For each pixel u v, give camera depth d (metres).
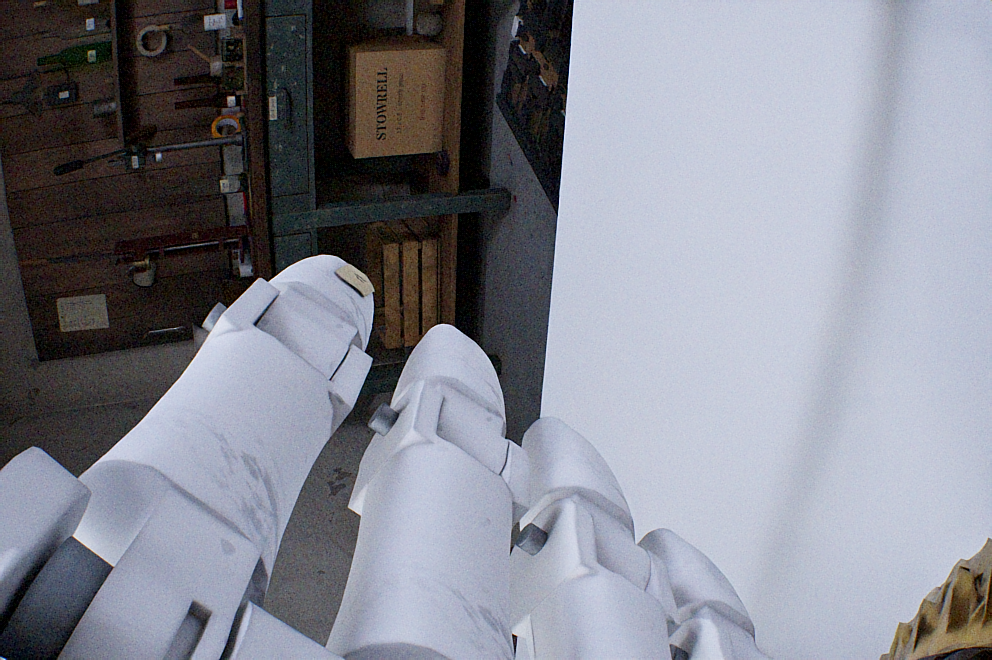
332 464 2.873
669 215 0.430
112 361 3.036
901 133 0.263
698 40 0.375
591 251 0.526
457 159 2.557
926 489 0.273
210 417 0.053
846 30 0.278
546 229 2.438
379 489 0.071
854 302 0.304
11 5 2.209
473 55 2.823
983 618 0.114
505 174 2.693
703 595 0.091
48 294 2.767
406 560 0.057
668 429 0.462
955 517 0.259
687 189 0.410
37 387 2.950
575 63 0.505
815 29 0.295
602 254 0.512
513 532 2.602
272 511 0.050
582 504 0.090
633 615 0.071
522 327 2.739
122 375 3.081
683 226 0.419
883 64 0.264
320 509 2.653
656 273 0.452
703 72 0.377
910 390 0.279
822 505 0.336
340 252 3.191
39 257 2.684
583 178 0.521
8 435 2.846
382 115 2.524
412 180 3.072
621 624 0.069
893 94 0.263
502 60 2.571
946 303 0.256
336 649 0.050
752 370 0.378
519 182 2.587
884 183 0.277
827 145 0.304
